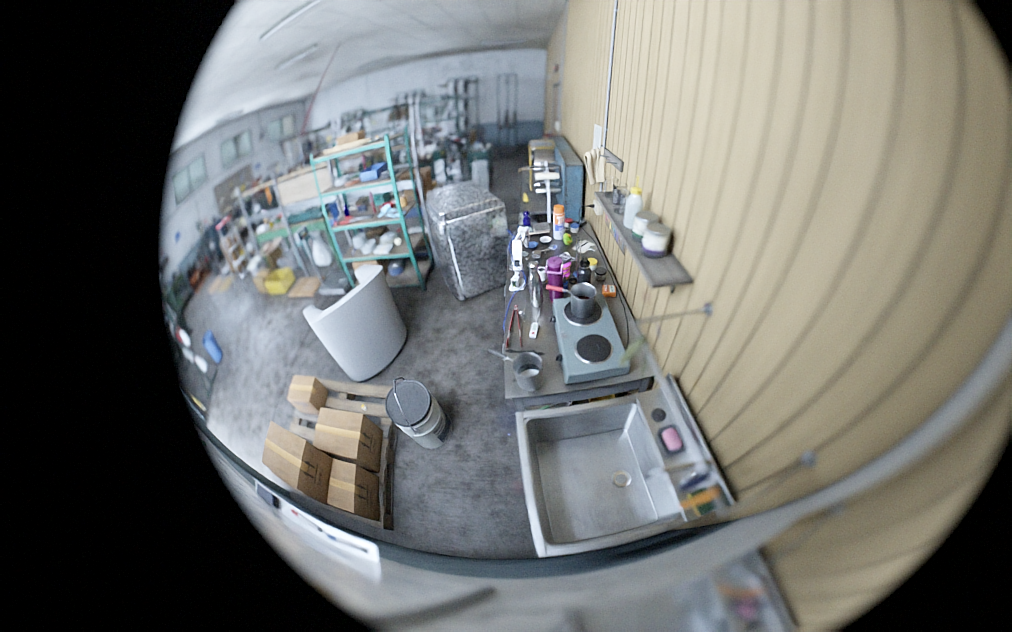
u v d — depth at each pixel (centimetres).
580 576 34.7
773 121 47.3
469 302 251.6
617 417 103.9
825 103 33.8
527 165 684.1
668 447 78.9
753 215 58.0
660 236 89.6
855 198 32.2
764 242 55.8
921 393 17.1
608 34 144.1
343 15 140.8
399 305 231.4
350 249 220.5
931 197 18.1
